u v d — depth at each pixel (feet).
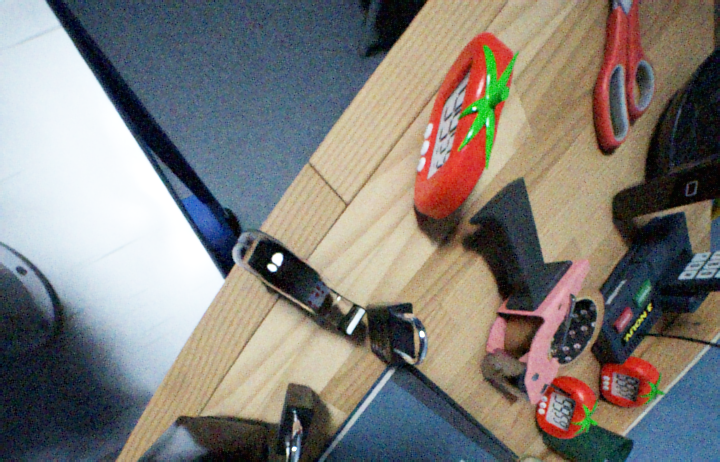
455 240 0.709
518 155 0.655
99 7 1.597
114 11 1.627
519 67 0.563
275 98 2.120
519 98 0.593
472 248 0.735
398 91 0.519
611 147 0.698
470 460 1.063
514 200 0.563
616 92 0.636
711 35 0.662
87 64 0.552
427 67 0.514
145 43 1.742
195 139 2.079
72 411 0.869
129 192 0.678
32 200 0.620
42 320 0.712
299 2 1.891
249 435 0.590
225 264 2.022
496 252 0.764
